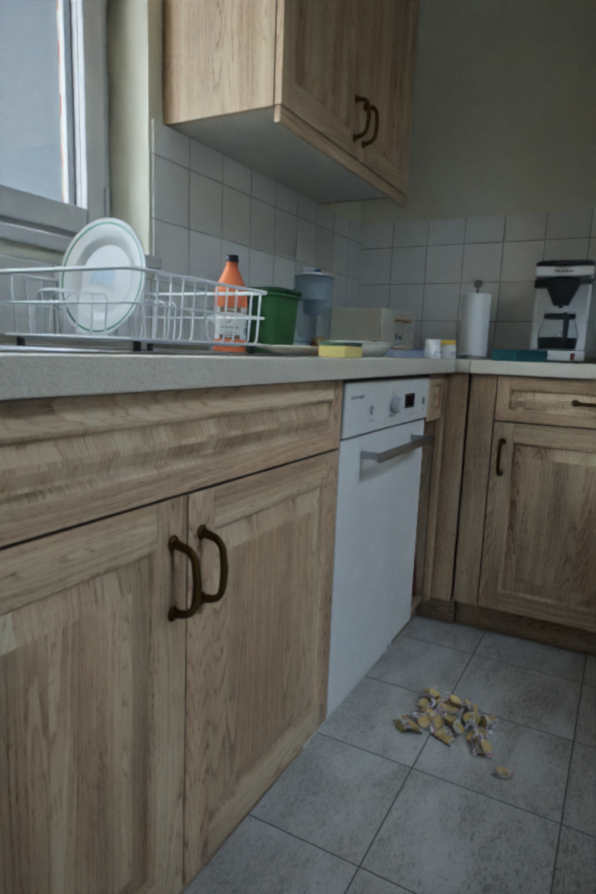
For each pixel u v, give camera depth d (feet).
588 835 3.944
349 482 4.376
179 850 2.987
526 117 7.506
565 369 5.827
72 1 4.662
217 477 2.919
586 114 7.202
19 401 1.925
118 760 2.528
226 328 4.588
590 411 5.866
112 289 3.435
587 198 7.298
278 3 4.402
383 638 5.467
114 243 3.425
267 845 3.756
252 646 3.403
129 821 2.635
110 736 2.469
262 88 4.534
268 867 3.601
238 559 3.173
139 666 2.597
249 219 6.191
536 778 4.445
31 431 1.976
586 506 5.966
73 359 1.988
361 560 4.764
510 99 7.567
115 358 2.148
